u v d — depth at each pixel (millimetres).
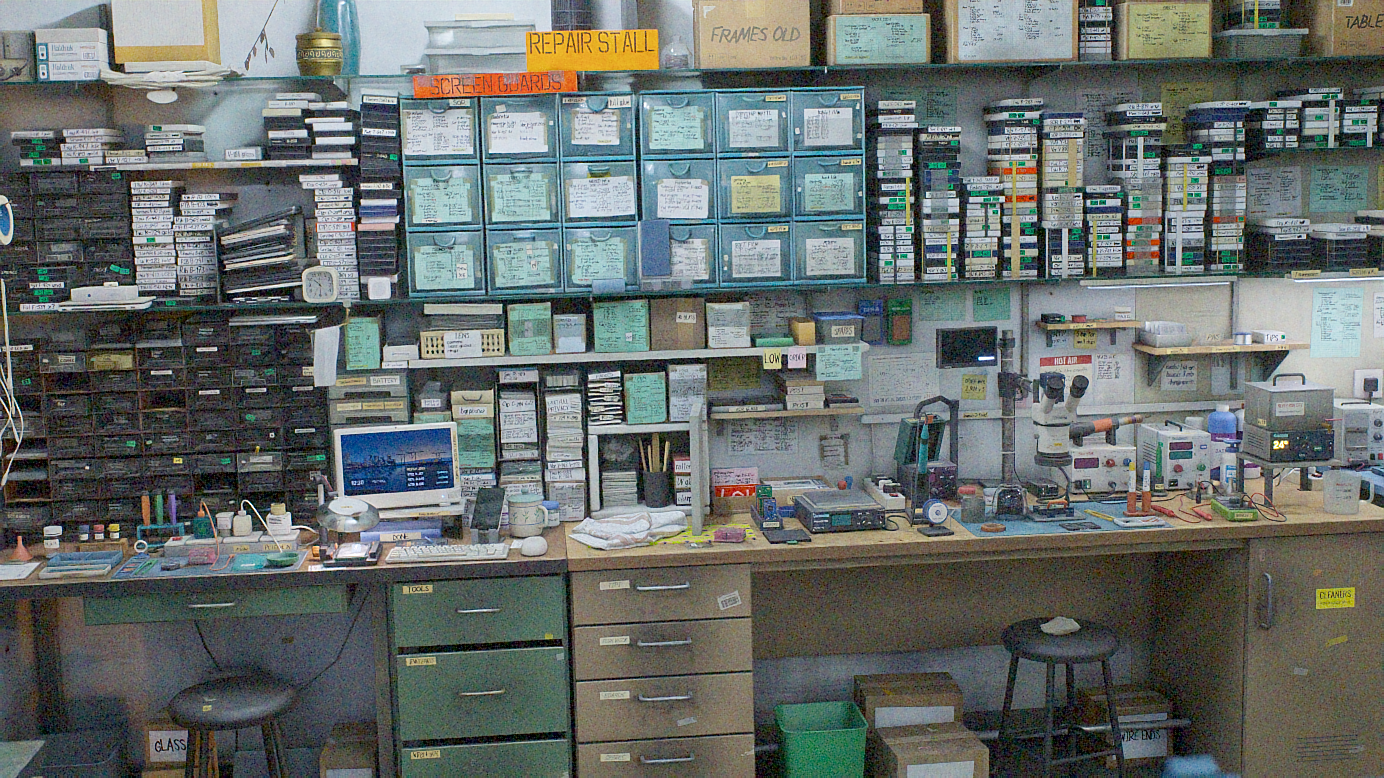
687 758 3891
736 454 4497
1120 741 4106
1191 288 4574
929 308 4502
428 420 4138
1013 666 4189
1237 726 4111
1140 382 4594
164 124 4231
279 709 3769
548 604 3851
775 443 4506
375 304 4347
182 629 4407
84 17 4176
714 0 4069
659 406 4194
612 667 3880
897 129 4224
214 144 4250
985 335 4375
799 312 4466
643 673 3889
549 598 3849
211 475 4329
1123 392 4592
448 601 3825
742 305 4181
